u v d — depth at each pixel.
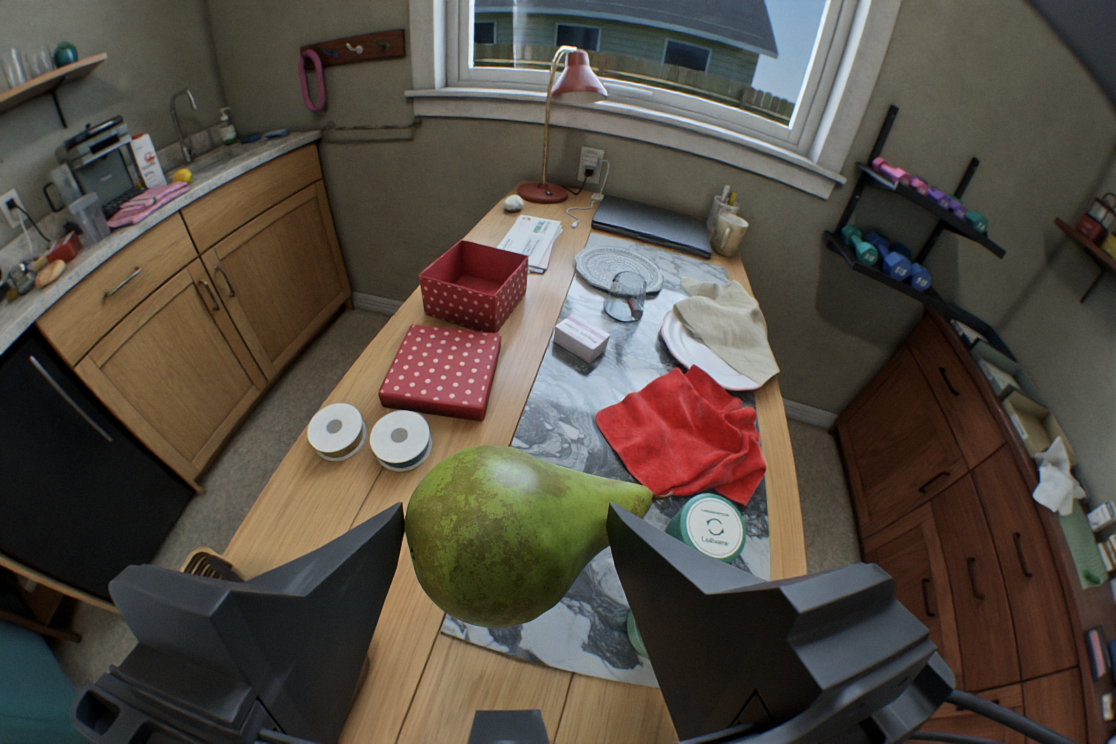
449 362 0.519
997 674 0.304
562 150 1.032
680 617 0.072
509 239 0.808
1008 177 0.490
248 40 0.866
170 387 0.859
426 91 0.948
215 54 0.906
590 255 0.786
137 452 0.774
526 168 1.106
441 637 0.311
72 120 0.510
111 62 0.536
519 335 0.608
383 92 0.998
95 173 0.590
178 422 0.908
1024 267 0.609
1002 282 0.692
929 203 0.545
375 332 1.690
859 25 0.488
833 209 0.865
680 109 0.892
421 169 1.193
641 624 0.089
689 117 0.900
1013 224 0.560
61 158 0.491
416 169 1.197
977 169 0.543
